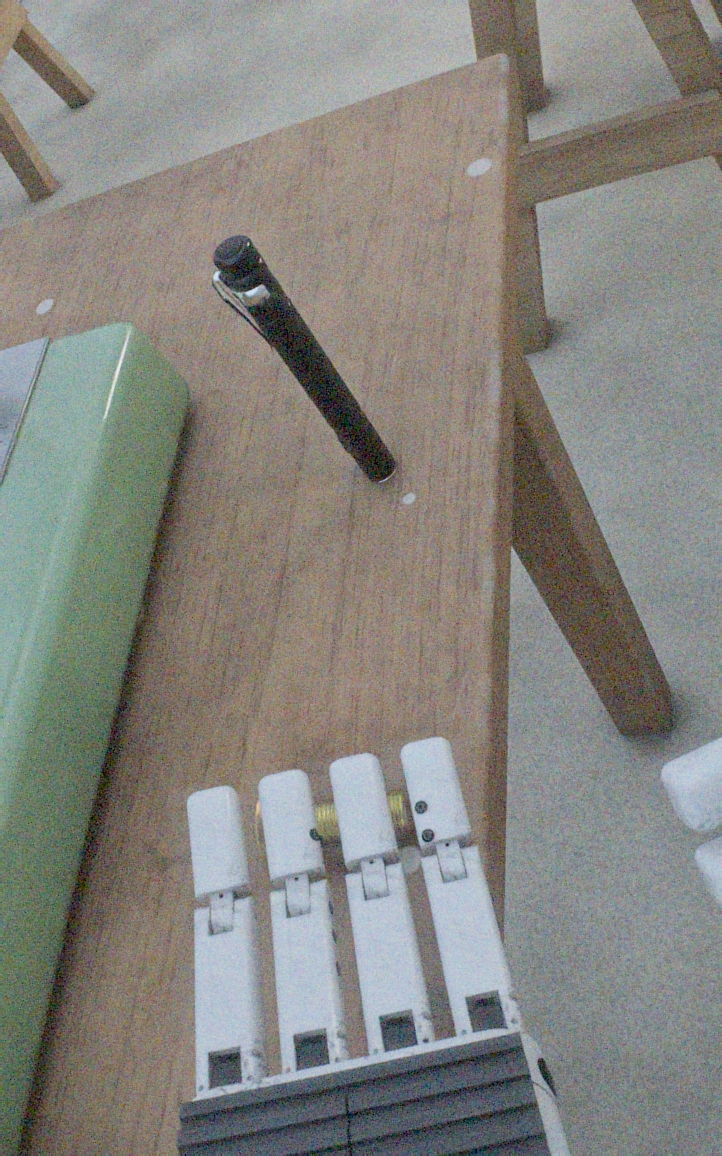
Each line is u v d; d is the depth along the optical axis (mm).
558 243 1518
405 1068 207
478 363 432
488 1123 192
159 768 392
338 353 473
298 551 420
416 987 235
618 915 994
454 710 351
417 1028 227
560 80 1724
